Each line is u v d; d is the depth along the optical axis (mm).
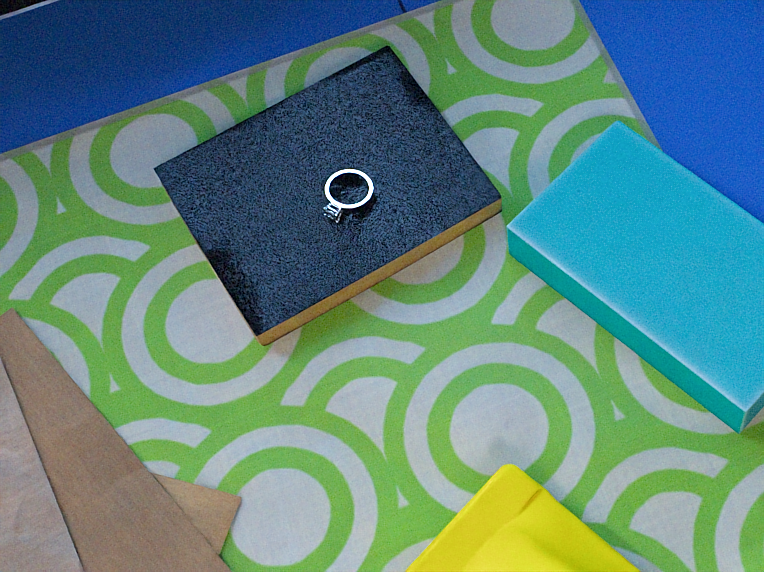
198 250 596
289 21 653
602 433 550
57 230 603
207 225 587
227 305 583
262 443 553
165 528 536
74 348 577
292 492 543
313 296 570
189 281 589
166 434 557
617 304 548
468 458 547
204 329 578
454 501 539
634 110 620
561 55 636
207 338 576
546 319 574
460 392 560
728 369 534
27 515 539
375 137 605
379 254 577
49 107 635
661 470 541
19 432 555
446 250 591
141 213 606
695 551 526
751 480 538
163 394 565
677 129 616
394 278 586
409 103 612
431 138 603
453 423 554
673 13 646
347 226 584
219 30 652
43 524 537
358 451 550
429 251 588
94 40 652
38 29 657
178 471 549
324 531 536
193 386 566
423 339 572
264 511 540
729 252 557
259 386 565
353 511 539
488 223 596
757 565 522
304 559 531
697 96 623
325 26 650
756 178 602
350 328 576
